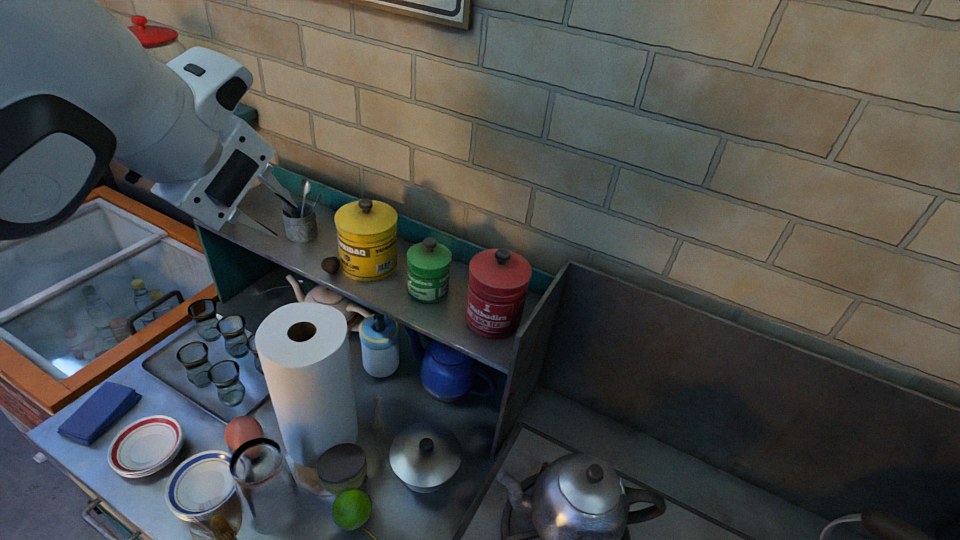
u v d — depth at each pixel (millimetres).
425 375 955
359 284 889
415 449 824
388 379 1020
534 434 851
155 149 391
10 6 280
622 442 952
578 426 971
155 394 944
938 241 610
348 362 773
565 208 845
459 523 809
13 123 302
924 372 702
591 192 805
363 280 891
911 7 513
